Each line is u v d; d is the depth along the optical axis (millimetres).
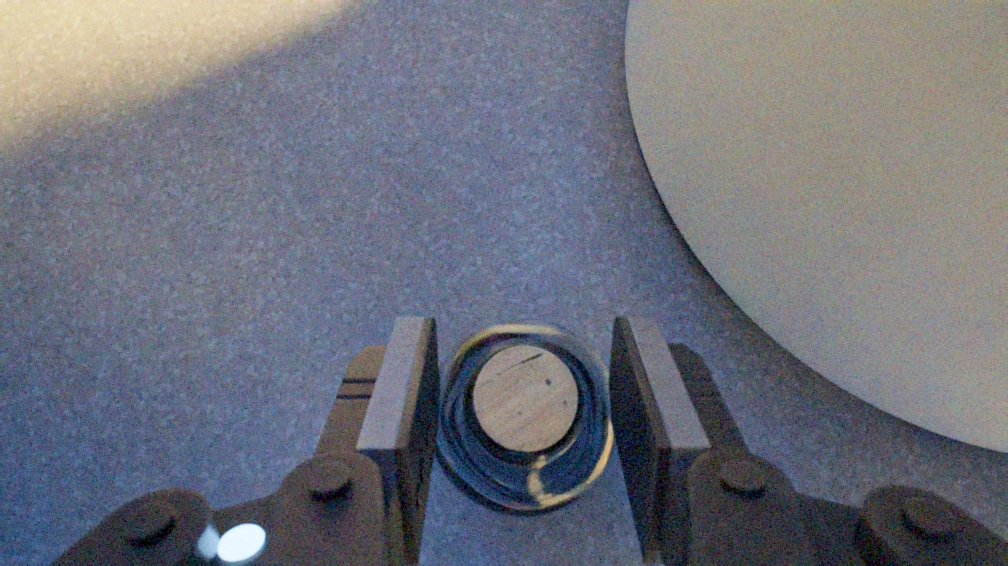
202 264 204
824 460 185
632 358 99
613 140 213
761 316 184
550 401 91
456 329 197
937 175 96
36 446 190
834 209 122
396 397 91
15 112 219
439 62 221
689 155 167
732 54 126
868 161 106
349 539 67
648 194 207
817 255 138
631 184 208
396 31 225
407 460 82
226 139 215
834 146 111
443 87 219
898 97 93
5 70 224
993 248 98
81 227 208
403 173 211
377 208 208
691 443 82
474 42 223
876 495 72
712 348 194
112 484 186
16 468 188
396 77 220
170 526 68
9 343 198
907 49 87
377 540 67
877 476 184
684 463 82
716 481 75
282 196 209
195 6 229
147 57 224
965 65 81
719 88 137
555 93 218
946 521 67
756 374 192
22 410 193
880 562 68
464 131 214
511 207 207
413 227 206
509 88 218
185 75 222
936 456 185
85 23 228
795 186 129
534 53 222
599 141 213
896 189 105
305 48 224
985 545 66
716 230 173
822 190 122
